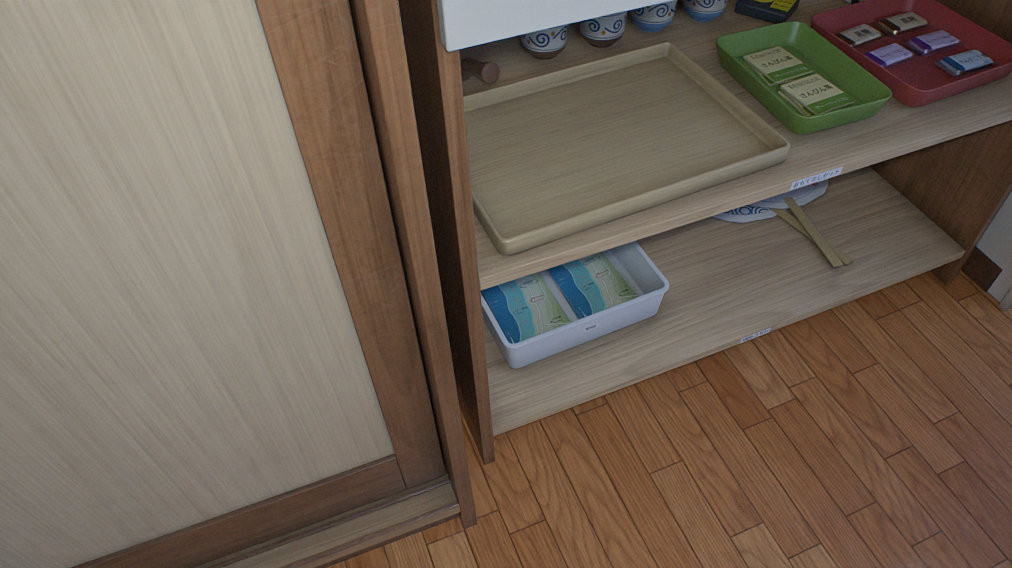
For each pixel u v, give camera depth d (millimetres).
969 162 1094
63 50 390
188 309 563
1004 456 997
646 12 1005
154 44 408
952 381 1085
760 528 944
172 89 431
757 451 1020
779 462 1007
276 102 465
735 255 1160
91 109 420
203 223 510
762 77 941
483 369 841
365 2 389
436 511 889
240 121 465
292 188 519
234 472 746
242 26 421
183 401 637
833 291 1102
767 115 896
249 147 481
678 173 817
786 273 1130
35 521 678
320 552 862
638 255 1083
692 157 836
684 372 1116
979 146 1068
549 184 811
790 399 1076
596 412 1073
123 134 439
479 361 826
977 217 1111
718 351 1053
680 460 1015
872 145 850
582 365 1025
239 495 782
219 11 409
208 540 813
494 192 805
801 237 1183
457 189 622
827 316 1180
